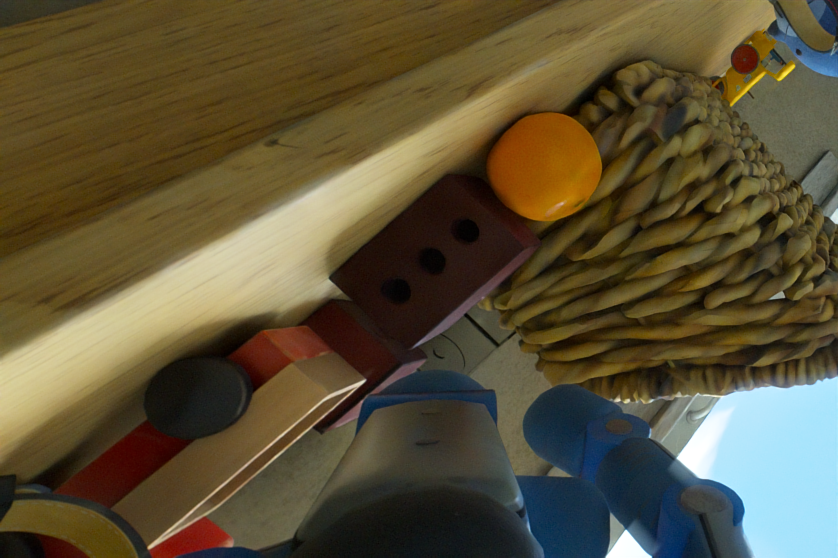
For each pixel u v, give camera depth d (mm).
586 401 140
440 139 224
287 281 226
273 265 204
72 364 159
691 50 465
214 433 208
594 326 363
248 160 174
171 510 206
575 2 262
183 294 174
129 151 187
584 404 139
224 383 210
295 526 511
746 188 343
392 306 261
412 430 59
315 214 196
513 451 627
